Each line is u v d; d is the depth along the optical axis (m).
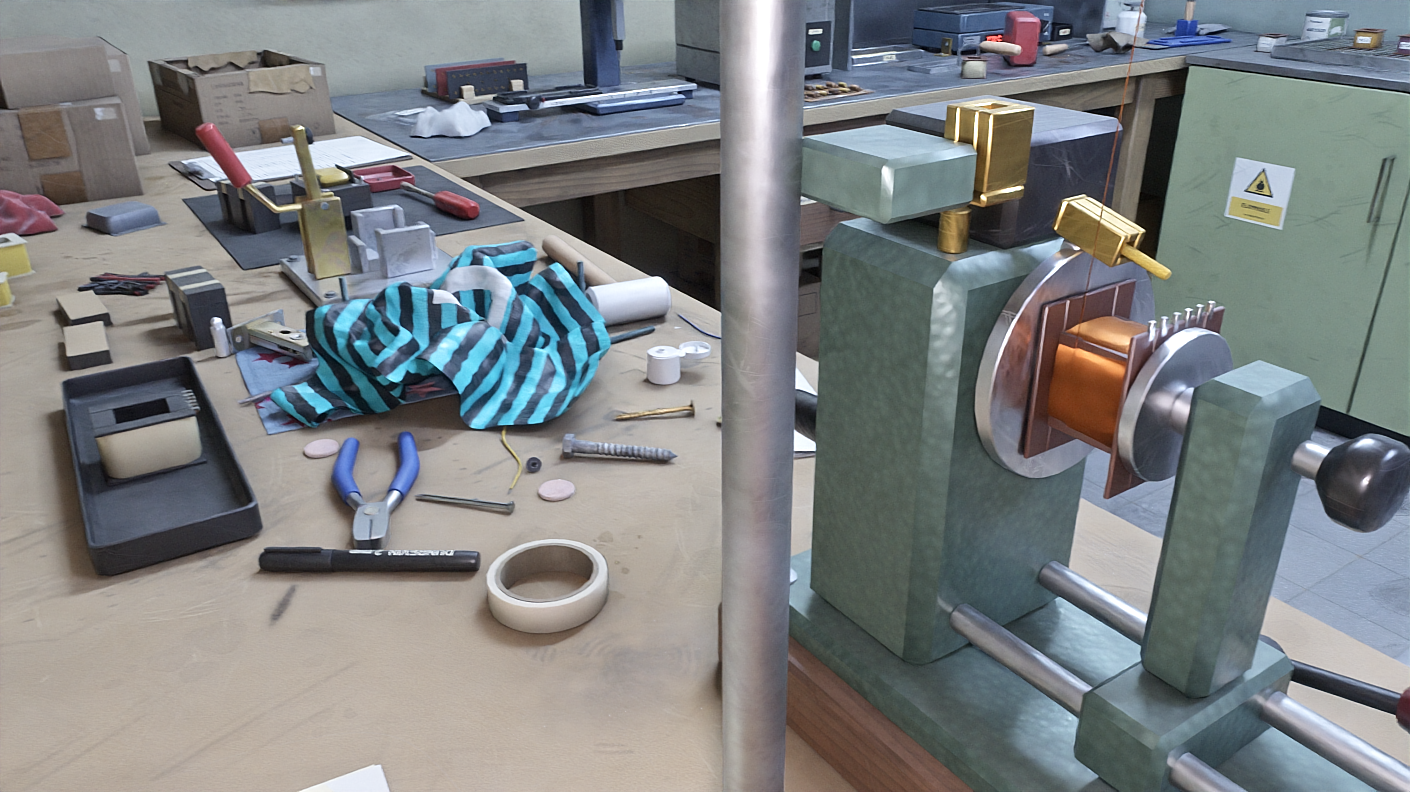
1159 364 0.377
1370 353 2.497
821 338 0.479
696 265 2.611
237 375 0.950
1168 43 2.822
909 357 0.433
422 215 1.410
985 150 0.269
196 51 2.092
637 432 0.841
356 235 1.202
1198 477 0.374
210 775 0.518
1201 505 0.376
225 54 1.993
